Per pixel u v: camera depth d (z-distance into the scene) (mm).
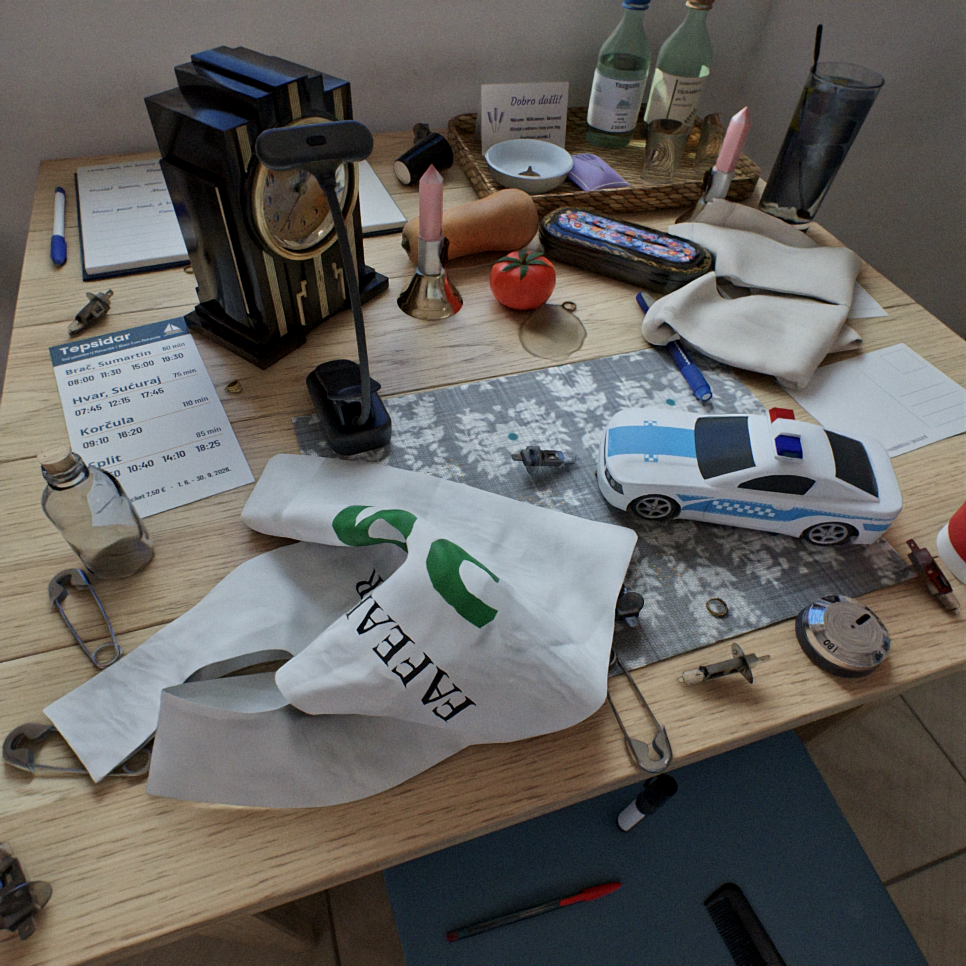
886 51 988
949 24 985
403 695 311
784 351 552
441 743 348
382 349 559
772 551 442
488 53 820
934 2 951
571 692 334
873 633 387
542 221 659
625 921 547
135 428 485
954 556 436
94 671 367
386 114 838
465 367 550
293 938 744
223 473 462
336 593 402
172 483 454
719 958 534
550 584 414
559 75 867
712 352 553
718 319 582
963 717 1150
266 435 489
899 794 1061
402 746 346
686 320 575
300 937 773
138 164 724
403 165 724
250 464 470
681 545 442
